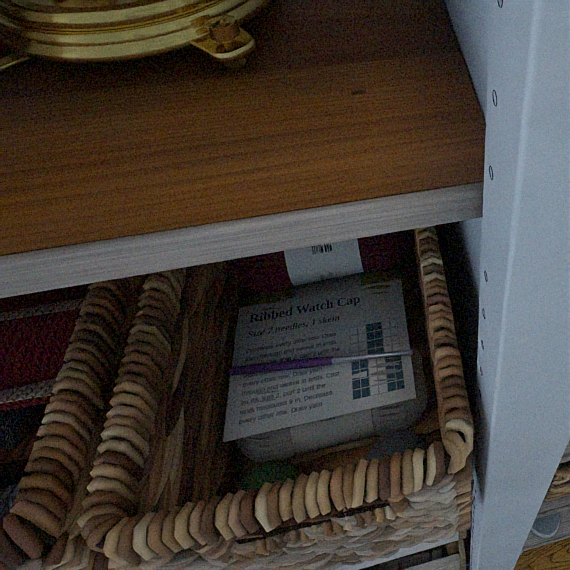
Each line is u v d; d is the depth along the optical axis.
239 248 0.193
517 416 0.270
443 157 0.214
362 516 0.308
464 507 0.352
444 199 0.201
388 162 0.210
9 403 0.304
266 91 0.241
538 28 0.106
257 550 0.295
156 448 0.300
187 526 0.247
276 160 0.209
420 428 0.444
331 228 0.197
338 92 0.242
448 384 0.298
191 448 0.343
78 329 0.313
